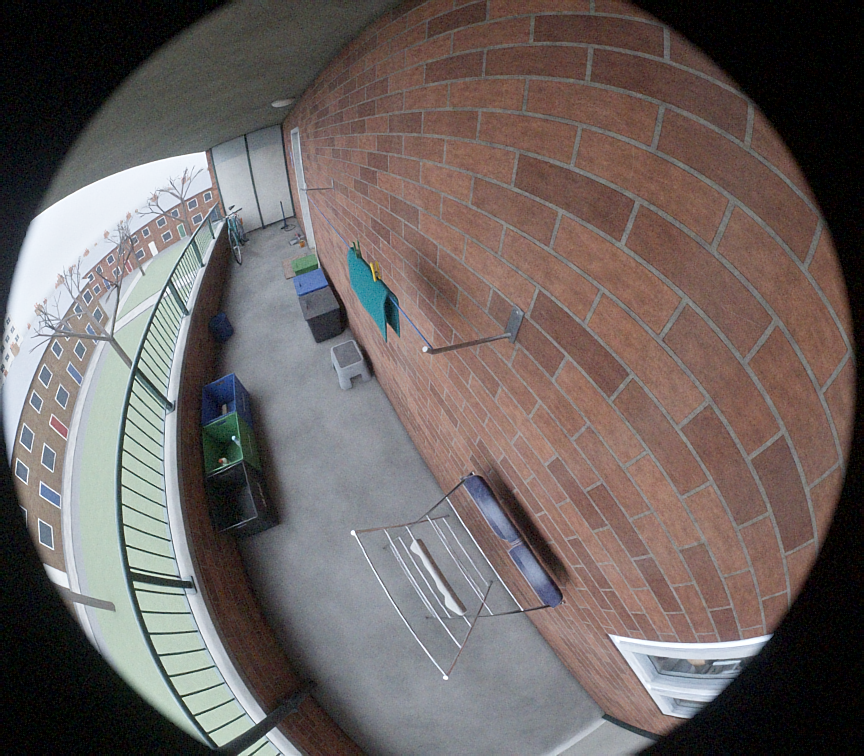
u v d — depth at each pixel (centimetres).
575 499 55.4
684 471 27.1
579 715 54.1
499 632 117.6
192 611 62.9
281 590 126.2
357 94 62.1
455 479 140.3
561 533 64.9
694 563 23.6
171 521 91.7
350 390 228.1
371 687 88.0
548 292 43.4
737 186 8.1
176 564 72.3
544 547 76.7
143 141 43.1
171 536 81.2
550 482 63.2
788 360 9.0
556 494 62.2
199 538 101.3
